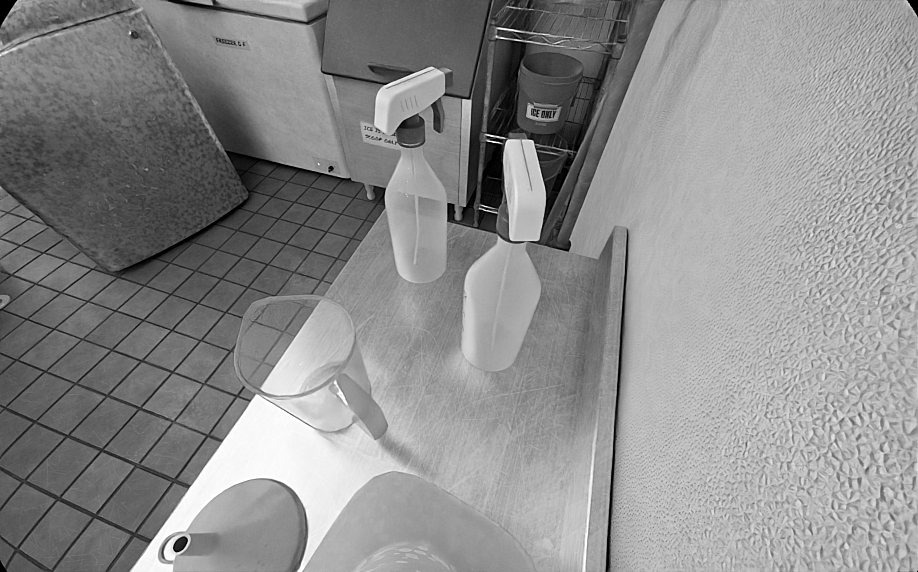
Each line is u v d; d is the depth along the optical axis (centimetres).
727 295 24.0
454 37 130.5
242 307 157.6
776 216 21.4
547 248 62.3
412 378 47.3
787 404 16.8
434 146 157.6
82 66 122.1
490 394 46.2
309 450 41.5
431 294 55.7
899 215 14.3
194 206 172.8
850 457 13.5
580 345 50.9
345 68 141.6
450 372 47.9
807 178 19.8
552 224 99.6
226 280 166.8
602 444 35.2
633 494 29.1
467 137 149.1
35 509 110.7
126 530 108.4
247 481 38.1
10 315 152.2
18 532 106.8
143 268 169.5
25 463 118.4
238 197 191.2
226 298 160.3
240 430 42.6
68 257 172.4
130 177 147.1
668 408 27.5
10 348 143.1
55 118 123.0
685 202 35.8
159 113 145.4
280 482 39.2
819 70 21.6
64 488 114.4
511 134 30.4
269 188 208.3
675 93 51.0
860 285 15.0
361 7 135.9
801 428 15.8
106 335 147.6
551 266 59.8
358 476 40.0
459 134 149.2
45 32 113.6
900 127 15.3
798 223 19.5
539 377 47.8
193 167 164.8
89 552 104.8
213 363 141.2
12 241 177.7
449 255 60.7
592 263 60.5
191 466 118.8
